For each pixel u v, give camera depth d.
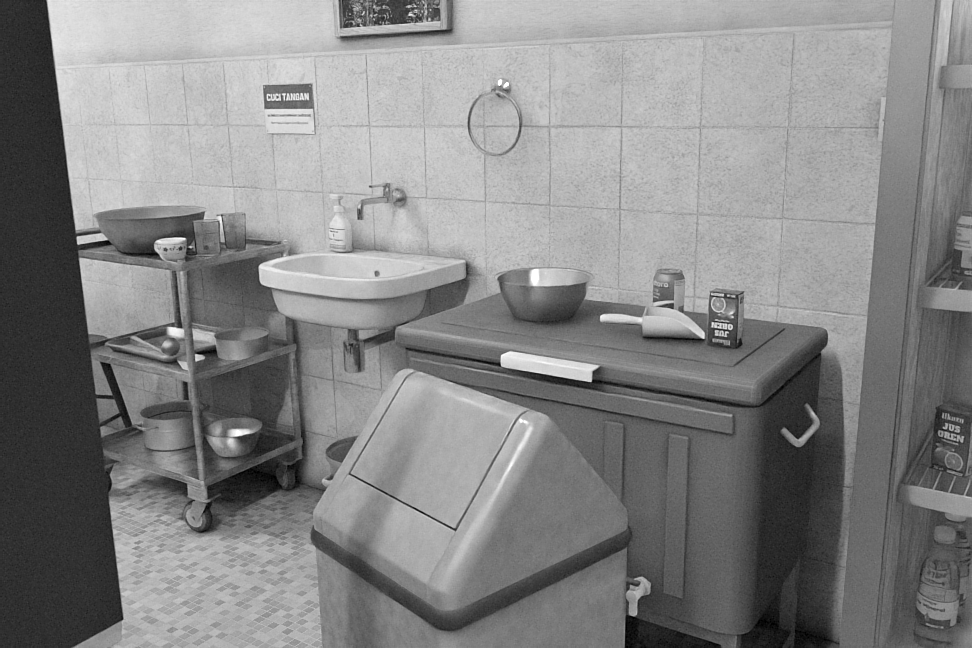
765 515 1.699
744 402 1.584
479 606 1.217
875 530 1.418
